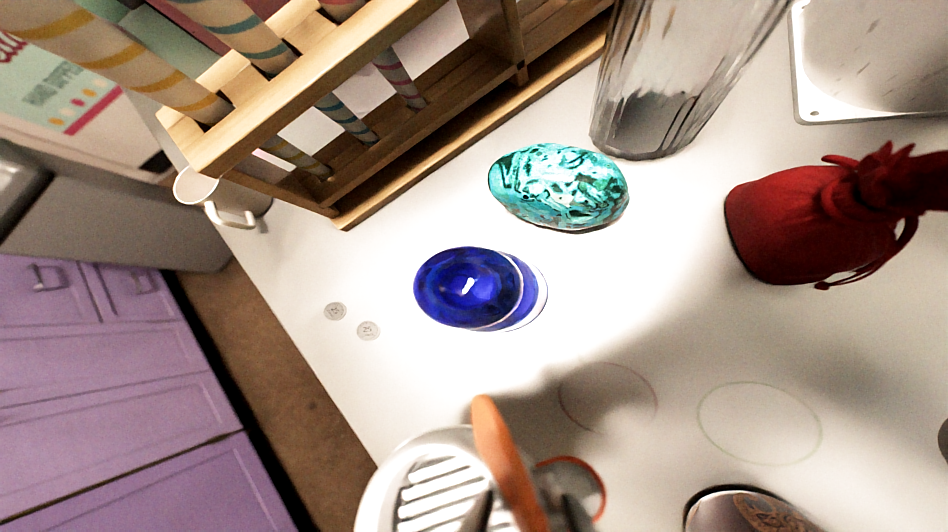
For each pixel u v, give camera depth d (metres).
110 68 0.138
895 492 0.166
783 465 0.180
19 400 0.785
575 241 0.238
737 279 0.205
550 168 0.184
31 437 0.753
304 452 1.130
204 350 1.325
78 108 1.280
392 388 0.254
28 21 0.115
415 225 0.279
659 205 0.227
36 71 1.135
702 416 0.195
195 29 0.291
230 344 1.325
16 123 1.226
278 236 0.320
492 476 0.109
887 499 0.166
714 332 0.202
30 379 0.832
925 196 0.127
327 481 1.085
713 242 0.213
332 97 0.207
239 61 0.185
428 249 0.271
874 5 0.166
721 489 0.185
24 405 0.784
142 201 1.033
